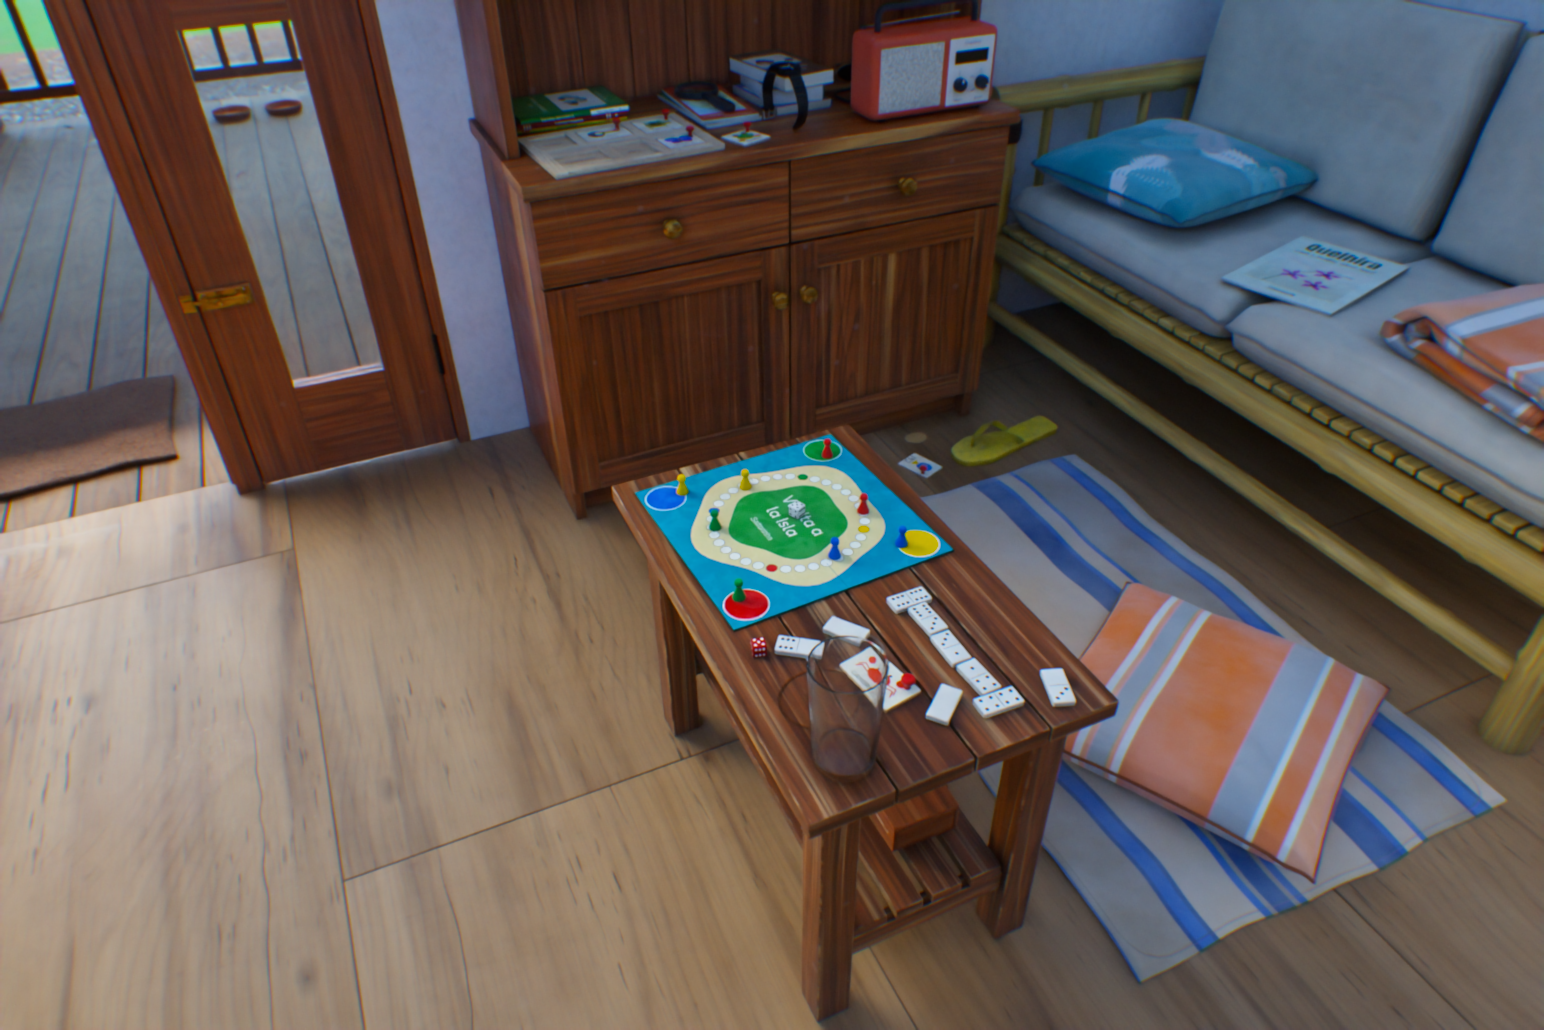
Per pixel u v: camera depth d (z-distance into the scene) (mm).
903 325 2136
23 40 4049
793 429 2152
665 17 1979
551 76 1950
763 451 1463
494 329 2191
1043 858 1439
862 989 1292
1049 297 2812
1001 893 1287
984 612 1192
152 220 1812
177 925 1370
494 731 1632
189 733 1635
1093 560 1946
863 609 1198
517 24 1877
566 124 1871
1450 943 1333
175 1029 1260
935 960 1321
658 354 1928
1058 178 2258
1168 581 1897
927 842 1285
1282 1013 1263
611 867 1434
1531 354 1555
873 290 2056
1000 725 1056
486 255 2098
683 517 1337
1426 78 1937
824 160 1847
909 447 2268
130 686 1717
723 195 1801
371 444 2215
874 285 2050
